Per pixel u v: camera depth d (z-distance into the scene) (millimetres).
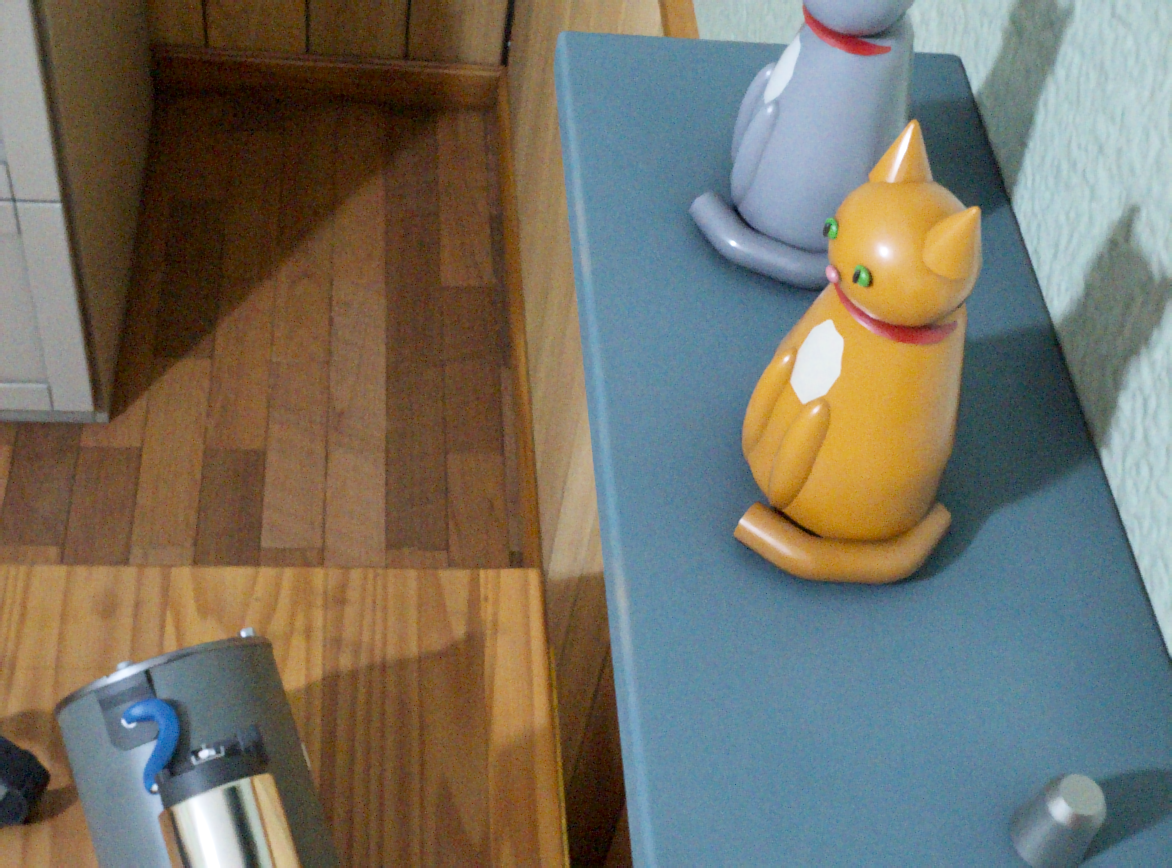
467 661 1195
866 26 454
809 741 408
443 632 1208
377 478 1913
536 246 1908
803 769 403
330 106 2319
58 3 1517
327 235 2156
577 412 1547
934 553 451
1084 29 502
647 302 498
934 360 398
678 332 491
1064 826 381
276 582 1216
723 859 385
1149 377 456
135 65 2073
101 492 1850
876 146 483
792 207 497
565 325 1647
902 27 470
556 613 1659
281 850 845
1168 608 443
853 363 405
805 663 422
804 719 412
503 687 1185
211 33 2233
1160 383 450
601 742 1363
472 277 2141
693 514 448
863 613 435
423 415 1982
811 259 501
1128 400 468
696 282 506
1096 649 437
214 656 940
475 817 1118
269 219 2160
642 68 570
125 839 910
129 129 2028
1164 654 440
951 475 470
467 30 2260
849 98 472
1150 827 405
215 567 1219
